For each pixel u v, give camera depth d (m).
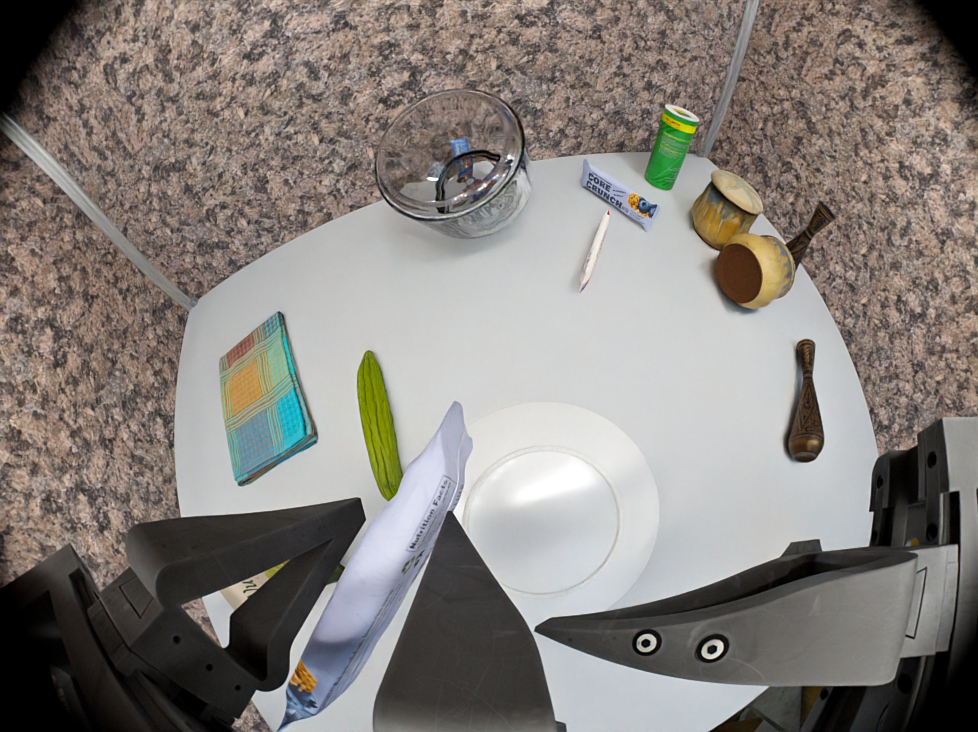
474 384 0.360
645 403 0.341
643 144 0.537
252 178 0.334
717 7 0.151
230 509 0.297
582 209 0.469
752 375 0.343
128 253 0.231
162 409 0.324
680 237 0.443
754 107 0.329
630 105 0.433
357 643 0.055
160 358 0.342
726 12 0.154
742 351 0.358
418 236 0.458
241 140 0.262
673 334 0.373
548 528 0.276
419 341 0.385
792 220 0.405
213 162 0.258
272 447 0.320
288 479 0.319
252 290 0.448
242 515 0.051
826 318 0.374
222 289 0.463
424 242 0.452
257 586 0.139
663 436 0.324
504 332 0.384
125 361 0.236
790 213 0.402
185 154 0.205
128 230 0.206
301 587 0.054
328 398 0.361
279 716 0.131
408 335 0.389
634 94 0.407
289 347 0.391
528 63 0.330
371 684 0.205
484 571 0.051
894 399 0.204
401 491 0.077
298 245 0.480
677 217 0.464
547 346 0.374
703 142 0.537
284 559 0.051
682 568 0.259
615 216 0.462
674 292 0.399
